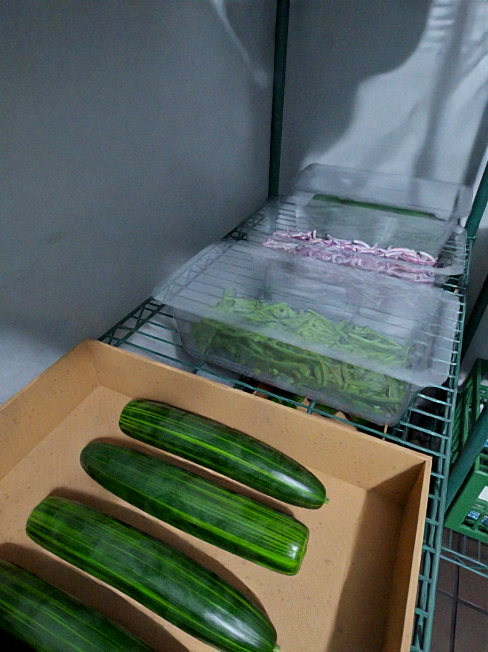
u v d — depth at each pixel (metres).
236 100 0.768
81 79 0.455
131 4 0.489
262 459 0.367
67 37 0.426
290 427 0.383
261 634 0.275
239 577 0.326
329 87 0.883
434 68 0.787
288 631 0.298
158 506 0.337
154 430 0.396
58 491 0.382
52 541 0.316
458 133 0.826
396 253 0.668
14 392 0.489
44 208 0.457
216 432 0.384
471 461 0.651
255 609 0.286
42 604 0.272
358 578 0.326
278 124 0.886
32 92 0.408
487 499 0.795
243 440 0.379
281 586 0.321
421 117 0.839
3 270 0.433
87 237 0.526
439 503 0.385
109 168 0.528
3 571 0.293
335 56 0.847
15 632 0.263
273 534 0.305
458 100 0.798
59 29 0.416
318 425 0.365
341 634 0.297
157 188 0.628
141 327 0.690
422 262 0.628
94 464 0.363
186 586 0.285
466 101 0.793
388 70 0.821
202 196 0.752
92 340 0.448
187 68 0.614
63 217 0.484
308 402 1.085
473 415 0.836
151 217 0.634
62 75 0.433
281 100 0.859
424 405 1.228
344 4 0.795
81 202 0.502
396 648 0.243
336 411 1.017
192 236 0.759
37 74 0.408
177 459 0.411
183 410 0.413
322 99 0.901
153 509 0.341
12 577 0.289
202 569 0.299
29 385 0.393
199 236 0.782
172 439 0.389
